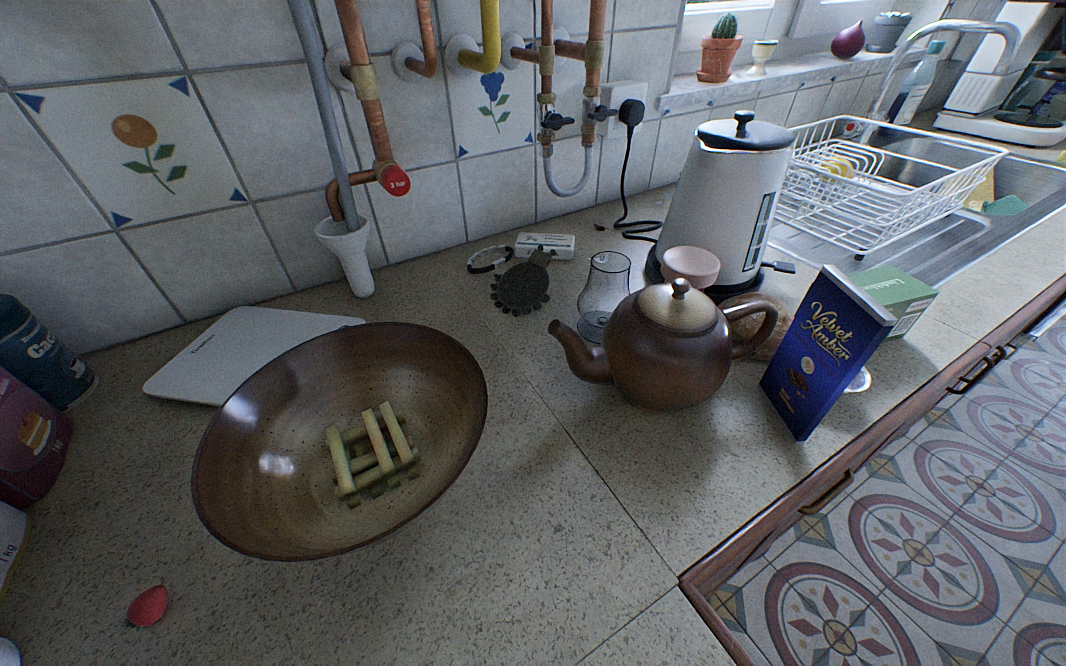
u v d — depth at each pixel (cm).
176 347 55.3
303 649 30.0
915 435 146.2
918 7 113.9
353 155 57.1
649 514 36.9
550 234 72.3
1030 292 60.5
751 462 40.6
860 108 116.0
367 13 49.1
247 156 51.1
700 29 87.4
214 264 56.0
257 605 32.1
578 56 57.8
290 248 59.8
